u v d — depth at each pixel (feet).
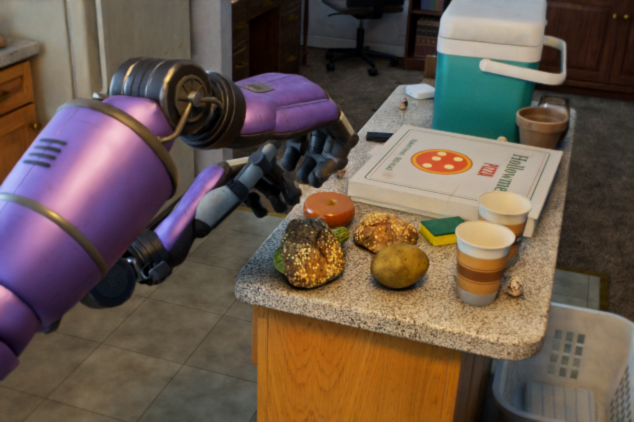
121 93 2.788
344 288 4.240
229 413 7.772
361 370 4.294
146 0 9.632
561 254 10.912
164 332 8.961
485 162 5.513
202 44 11.014
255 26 15.810
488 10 6.185
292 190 4.458
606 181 13.223
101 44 8.617
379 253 4.204
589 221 11.854
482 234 4.202
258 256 4.523
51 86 8.956
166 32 10.231
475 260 3.987
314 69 18.689
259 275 4.334
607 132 15.393
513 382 8.136
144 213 2.581
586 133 15.314
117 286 3.953
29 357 8.470
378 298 4.161
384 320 4.037
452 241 4.728
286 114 3.179
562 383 8.251
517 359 3.897
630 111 16.593
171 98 2.714
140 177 2.527
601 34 16.733
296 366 4.433
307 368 4.413
